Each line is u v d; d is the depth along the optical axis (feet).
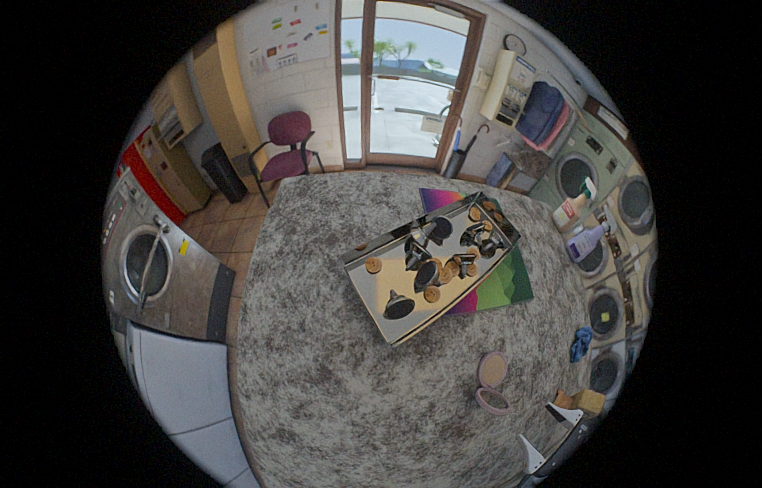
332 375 0.690
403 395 0.655
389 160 5.975
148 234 0.783
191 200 4.094
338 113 3.924
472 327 0.834
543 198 5.277
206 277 2.549
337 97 3.413
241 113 2.566
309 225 1.105
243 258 4.040
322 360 0.724
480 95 2.896
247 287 0.863
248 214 4.835
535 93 1.694
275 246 1.014
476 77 2.338
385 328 0.803
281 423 0.492
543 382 0.576
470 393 0.640
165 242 1.233
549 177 4.601
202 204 4.718
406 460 0.422
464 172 5.914
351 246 1.044
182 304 1.656
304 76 2.489
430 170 6.304
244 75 1.670
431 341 0.800
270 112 3.238
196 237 4.261
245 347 0.686
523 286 0.951
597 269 2.329
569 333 0.734
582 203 0.861
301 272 0.944
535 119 2.277
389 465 0.401
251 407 0.498
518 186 6.102
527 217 1.338
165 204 2.949
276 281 0.903
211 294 2.664
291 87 2.698
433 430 0.535
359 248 0.887
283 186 1.302
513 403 0.552
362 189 1.294
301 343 0.754
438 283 0.880
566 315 0.824
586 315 0.786
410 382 0.691
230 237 4.352
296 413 0.548
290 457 0.353
